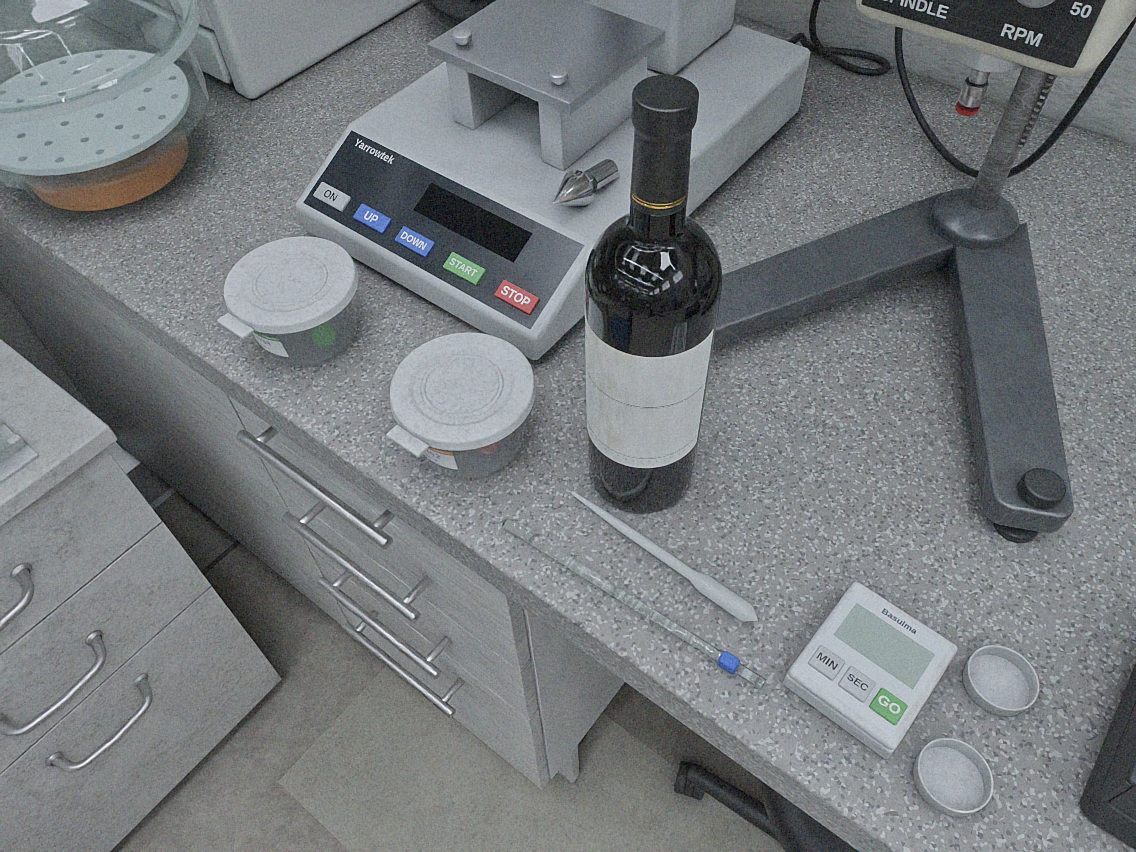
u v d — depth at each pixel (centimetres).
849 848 79.5
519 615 80.1
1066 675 53.1
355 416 66.9
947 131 86.9
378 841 133.0
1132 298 72.2
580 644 58.2
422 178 73.7
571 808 135.0
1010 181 81.9
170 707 125.0
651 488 58.1
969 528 59.4
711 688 53.2
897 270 70.1
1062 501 55.9
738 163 81.4
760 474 62.6
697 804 134.9
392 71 96.6
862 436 64.4
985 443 59.0
